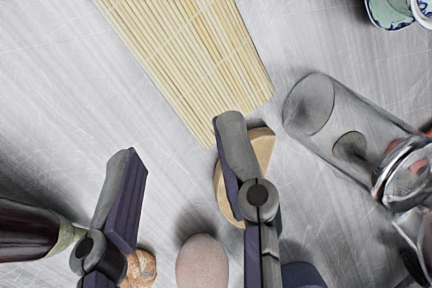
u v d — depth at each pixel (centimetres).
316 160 35.4
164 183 31.5
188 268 31.5
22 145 25.7
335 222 42.6
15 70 22.6
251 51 25.5
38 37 21.9
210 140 29.0
